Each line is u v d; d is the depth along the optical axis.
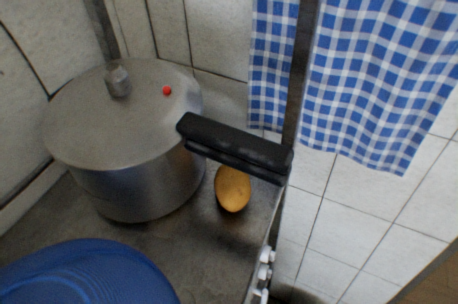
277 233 0.743
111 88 0.403
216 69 0.708
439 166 0.641
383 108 0.517
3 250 0.455
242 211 0.498
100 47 0.549
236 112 0.776
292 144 0.516
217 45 0.662
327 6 0.446
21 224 0.480
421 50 0.433
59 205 0.502
